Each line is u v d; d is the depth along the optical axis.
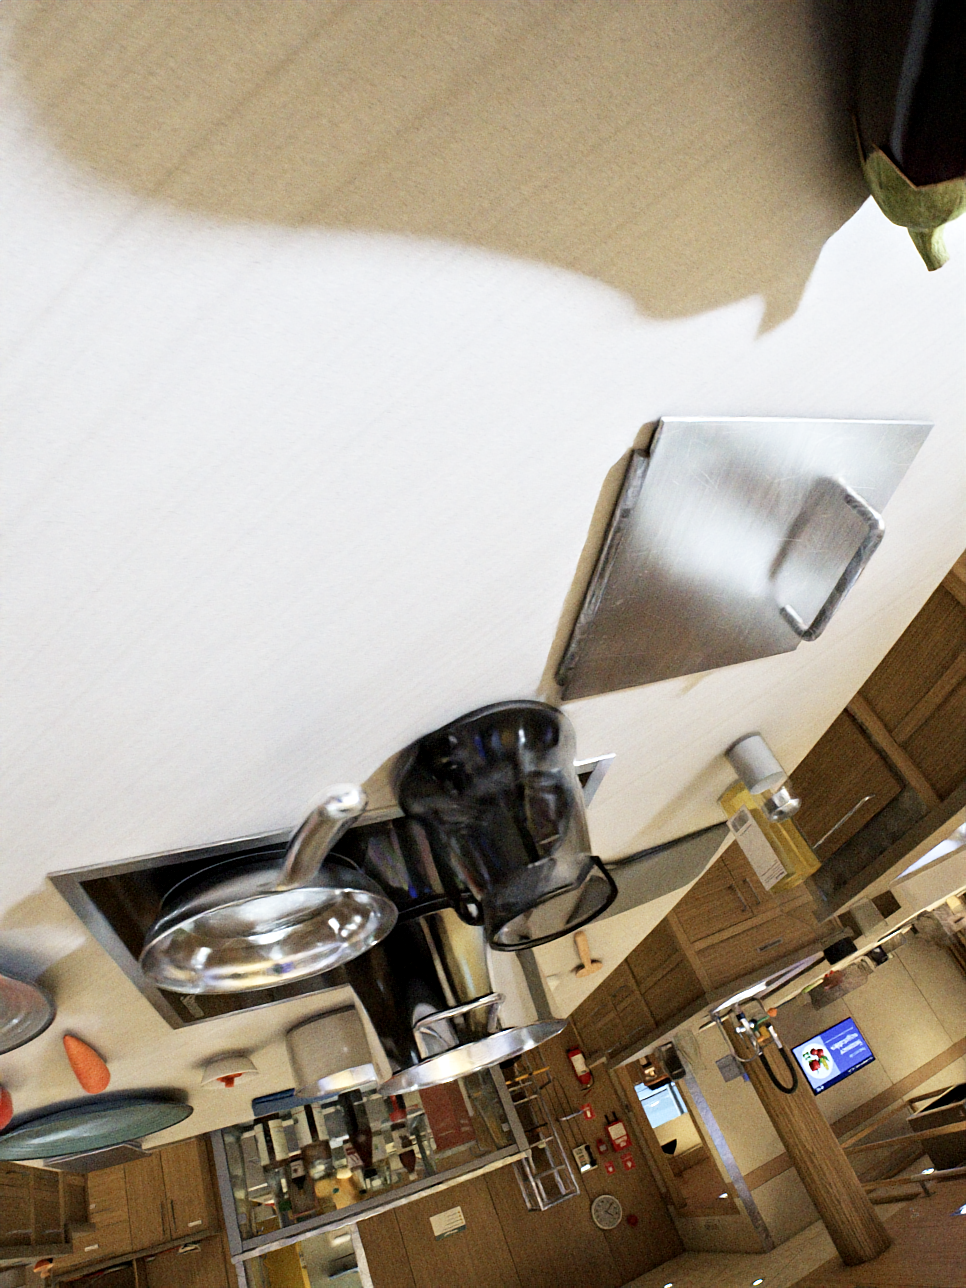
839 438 0.370
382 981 0.629
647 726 0.552
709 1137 5.183
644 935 1.142
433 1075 0.708
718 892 3.417
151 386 0.229
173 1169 5.286
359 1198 3.037
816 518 0.419
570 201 0.233
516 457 0.313
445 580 0.354
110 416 0.230
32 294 0.192
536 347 0.274
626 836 0.725
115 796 0.384
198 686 0.345
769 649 0.521
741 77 0.216
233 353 0.232
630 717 0.530
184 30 0.159
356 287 0.231
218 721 0.369
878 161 0.223
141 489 0.256
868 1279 3.011
